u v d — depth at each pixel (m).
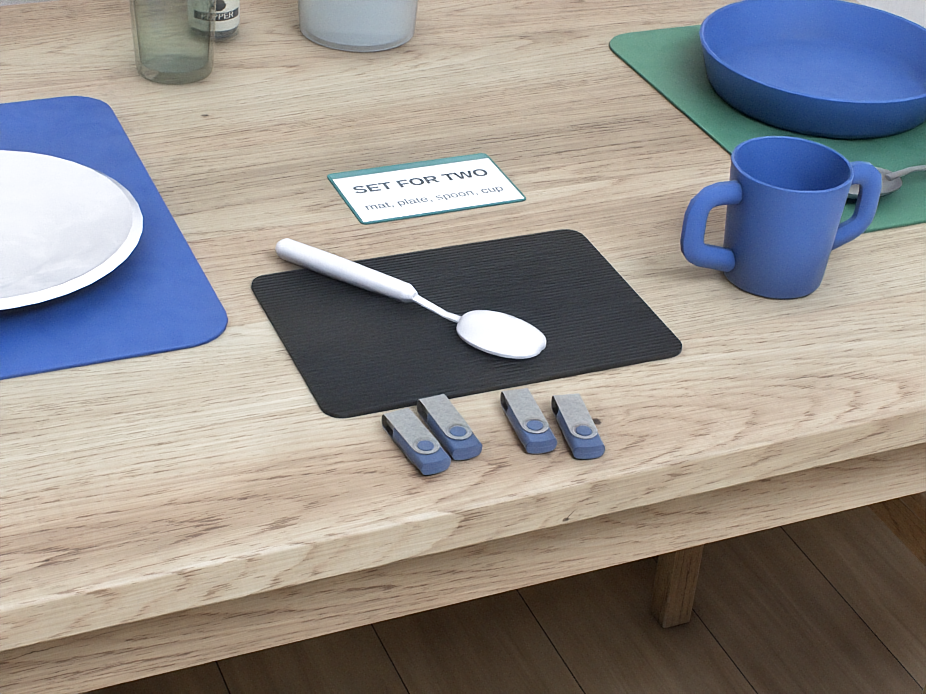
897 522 1.512
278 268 1.132
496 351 1.050
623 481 0.975
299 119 1.317
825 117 1.323
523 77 1.409
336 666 1.870
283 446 0.971
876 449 1.050
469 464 0.969
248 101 1.337
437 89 1.378
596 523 1.045
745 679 1.895
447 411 0.992
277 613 0.979
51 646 0.925
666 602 1.934
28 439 0.961
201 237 1.159
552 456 0.980
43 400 0.993
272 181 1.231
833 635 1.965
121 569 0.876
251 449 0.967
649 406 1.028
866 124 1.328
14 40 1.402
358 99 1.353
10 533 0.894
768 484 1.089
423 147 1.292
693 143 1.328
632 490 0.982
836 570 2.061
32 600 0.853
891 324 1.125
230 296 1.099
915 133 1.362
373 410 1.002
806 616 1.989
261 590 0.909
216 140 1.279
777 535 2.109
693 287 1.147
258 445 0.971
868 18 1.471
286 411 0.999
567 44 1.471
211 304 1.085
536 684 1.867
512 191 1.240
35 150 1.240
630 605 1.984
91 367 1.023
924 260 1.199
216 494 0.932
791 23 1.483
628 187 1.260
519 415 0.994
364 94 1.362
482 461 0.972
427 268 1.139
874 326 1.121
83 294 1.084
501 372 1.043
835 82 1.420
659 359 1.071
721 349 1.086
